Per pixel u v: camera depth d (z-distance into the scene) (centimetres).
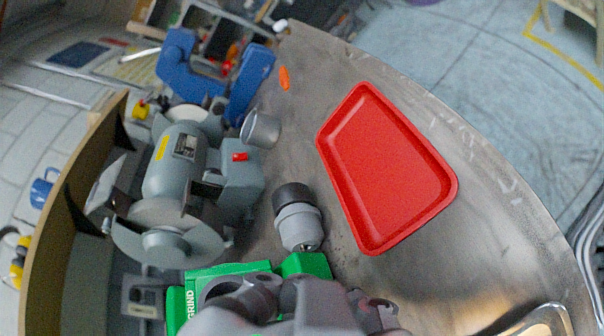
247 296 8.9
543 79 51.7
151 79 102.6
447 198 12.9
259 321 8.5
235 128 69.3
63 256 27.4
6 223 16.8
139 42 128.0
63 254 27.5
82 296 28.1
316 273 19.6
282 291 11.0
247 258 39.5
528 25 53.0
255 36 190.6
